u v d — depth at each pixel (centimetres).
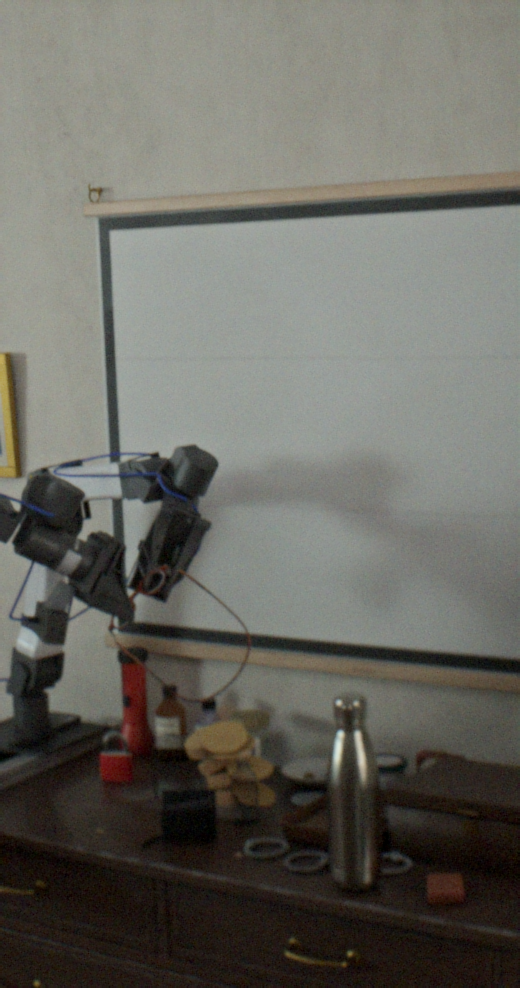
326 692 276.3
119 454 284.7
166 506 258.5
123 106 302.1
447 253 262.3
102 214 301.9
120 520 300.0
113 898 242.2
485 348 258.3
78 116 308.2
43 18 313.2
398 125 269.3
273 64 283.4
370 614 269.8
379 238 269.5
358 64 273.7
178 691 294.2
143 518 297.1
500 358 256.8
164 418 294.5
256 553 282.9
